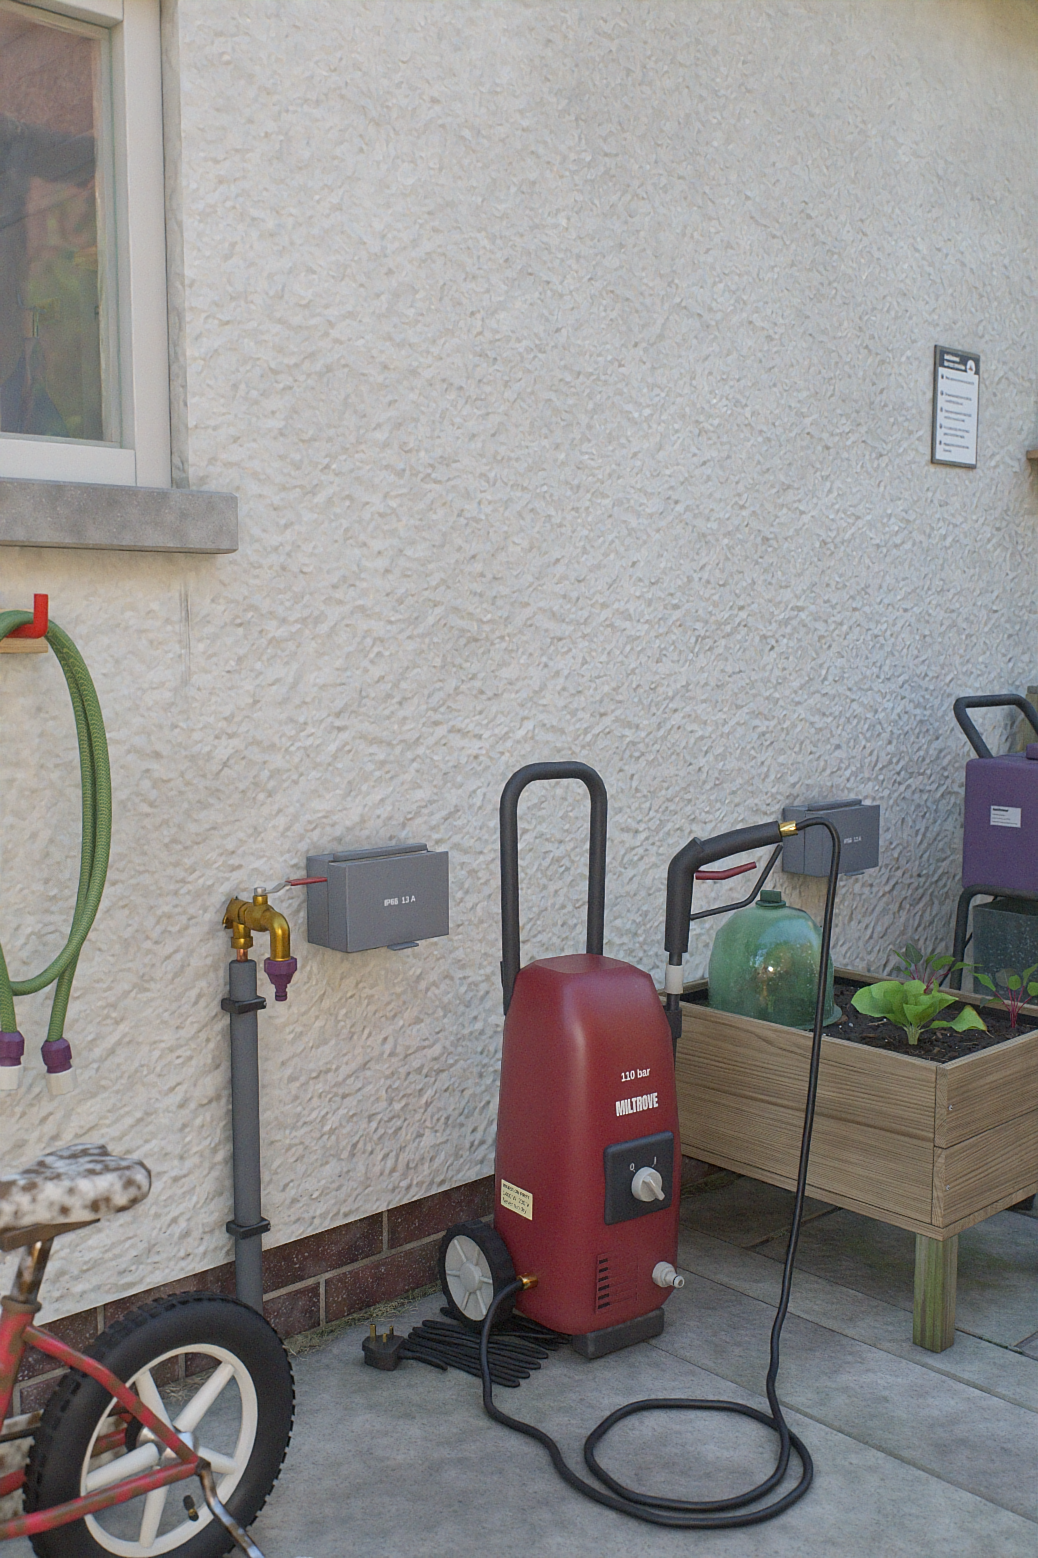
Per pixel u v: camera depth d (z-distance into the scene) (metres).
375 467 2.042
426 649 2.130
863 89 2.717
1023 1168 2.170
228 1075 1.962
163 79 1.824
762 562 2.631
